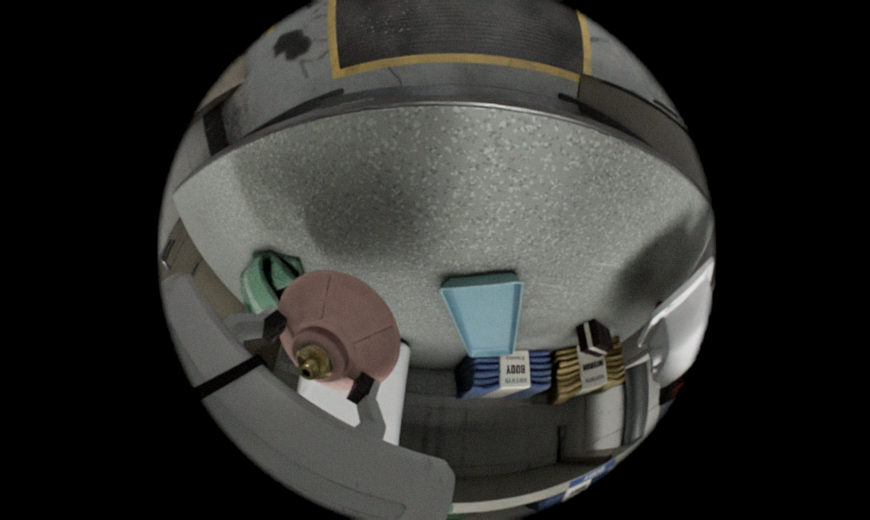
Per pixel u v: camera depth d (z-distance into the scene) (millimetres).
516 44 585
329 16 443
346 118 133
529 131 132
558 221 187
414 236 217
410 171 166
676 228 159
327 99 655
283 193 185
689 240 164
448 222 201
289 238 234
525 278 252
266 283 232
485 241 214
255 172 164
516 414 518
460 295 277
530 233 201
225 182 169
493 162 154
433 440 478
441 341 421
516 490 217
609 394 492
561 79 666
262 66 568
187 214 208
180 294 52
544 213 182
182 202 185
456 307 295
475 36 586
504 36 565
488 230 204
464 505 170
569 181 155
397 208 193
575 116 129
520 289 232
